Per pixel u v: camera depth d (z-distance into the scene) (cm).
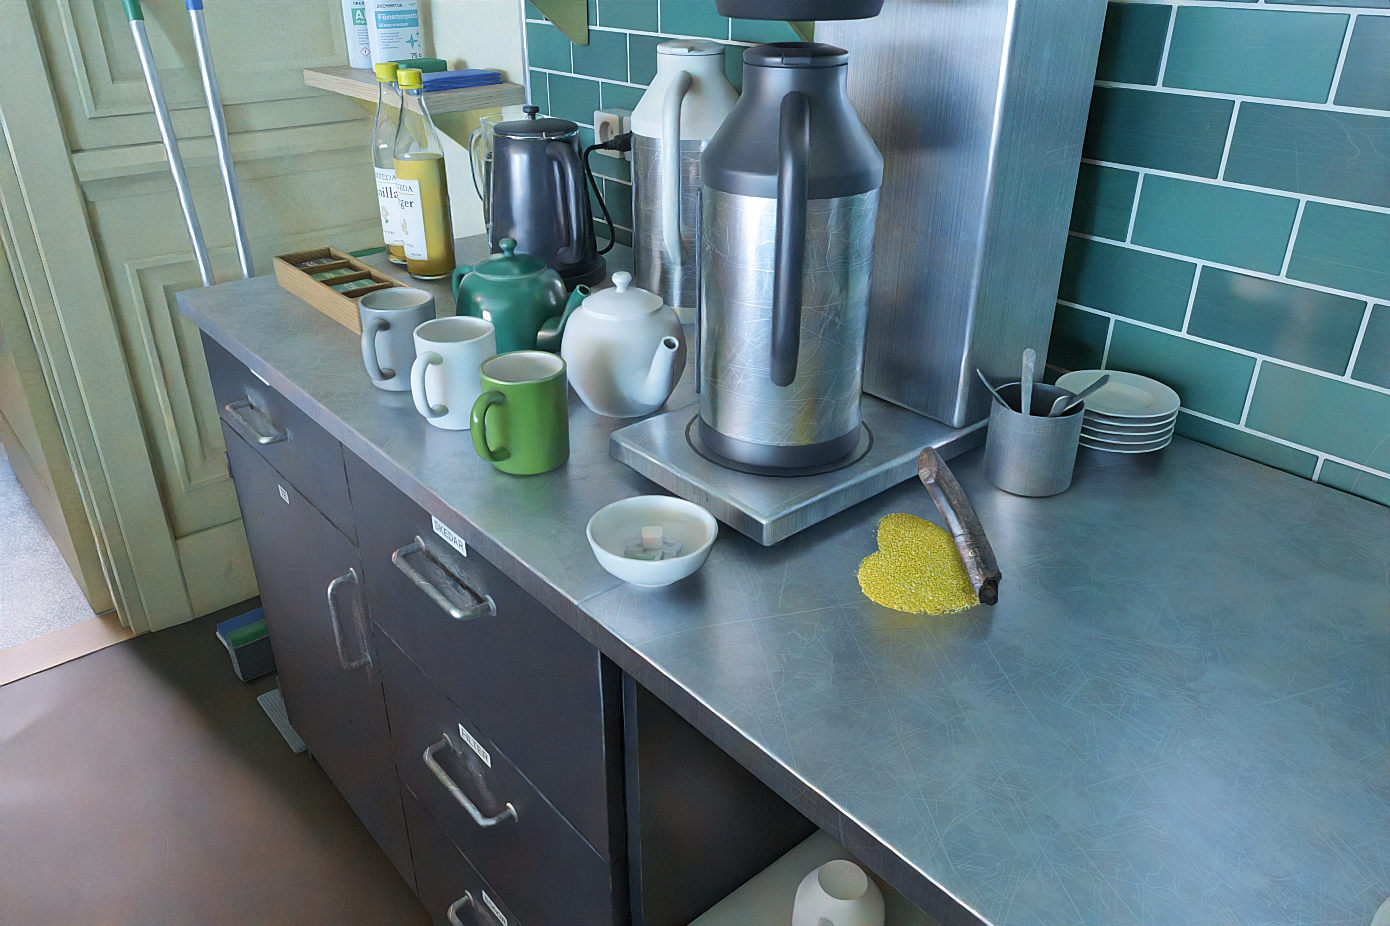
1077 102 89.7
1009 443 92.3
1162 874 56.1
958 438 96.6
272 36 198.6
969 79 84.5
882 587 79.5
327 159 212.4
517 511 91.3
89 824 175.9
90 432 202.4
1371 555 84.8
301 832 174.3
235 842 172.4
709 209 83.7
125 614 224.4
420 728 125.4
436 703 117.9
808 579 81.7
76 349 194.7
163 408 208.8
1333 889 55.3
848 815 60.1
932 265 92.9
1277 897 54.8
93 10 177.9
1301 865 56.7
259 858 169.4
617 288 106.6
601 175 168.9
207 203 201.0
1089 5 85.8
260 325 134.3
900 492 94.3
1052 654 73.2
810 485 87.2
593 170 169.9
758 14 74.8
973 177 87.0
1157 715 67.5
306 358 124.0
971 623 76.5
